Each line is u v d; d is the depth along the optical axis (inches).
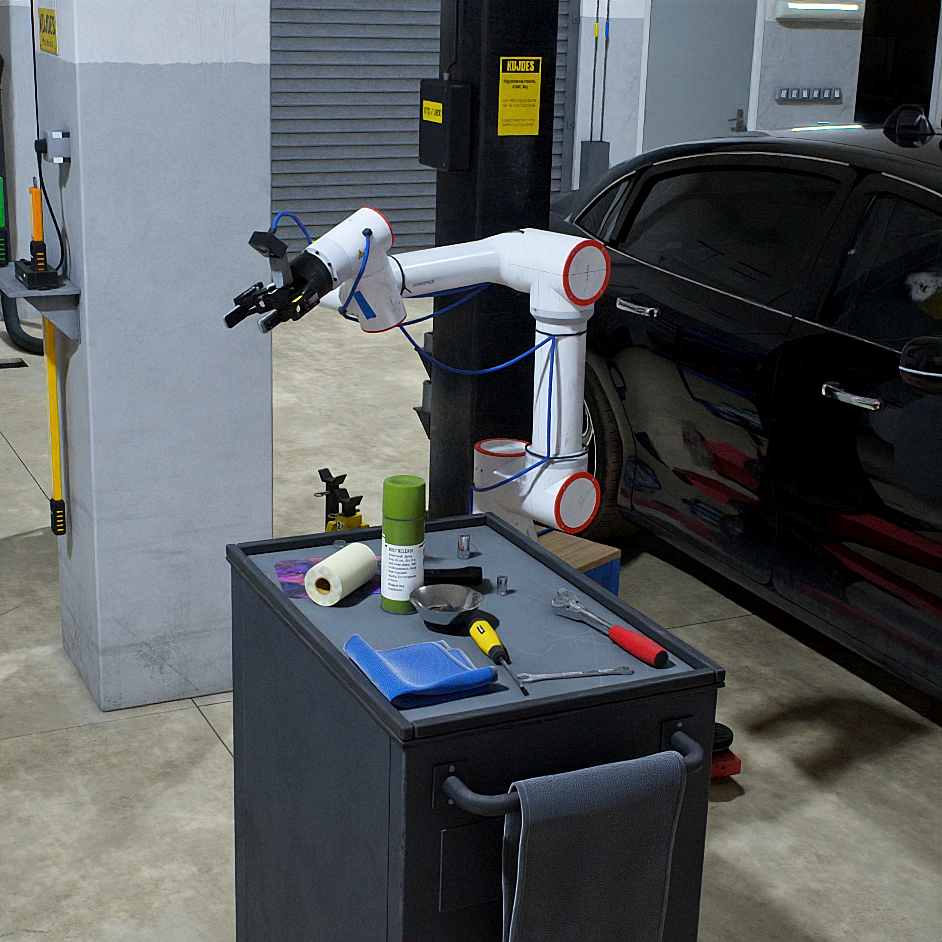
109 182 150.04
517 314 173.89
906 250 226.05
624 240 206.62
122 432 157.25
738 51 403.61
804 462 167.72
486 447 121.23
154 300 154.99
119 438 157.28
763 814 148.64
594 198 213.67
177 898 132.32
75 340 157.82
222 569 165.88
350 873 88.44
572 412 114.88
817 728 166.19
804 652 185.02
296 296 97.59
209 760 155.50
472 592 93.88
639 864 82.94
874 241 168.38
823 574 168.98
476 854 83.11
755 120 410.65
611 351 200.53
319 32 357.23
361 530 106.54
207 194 154.36
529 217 171.28
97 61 146.57
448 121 166.30
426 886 82.39
